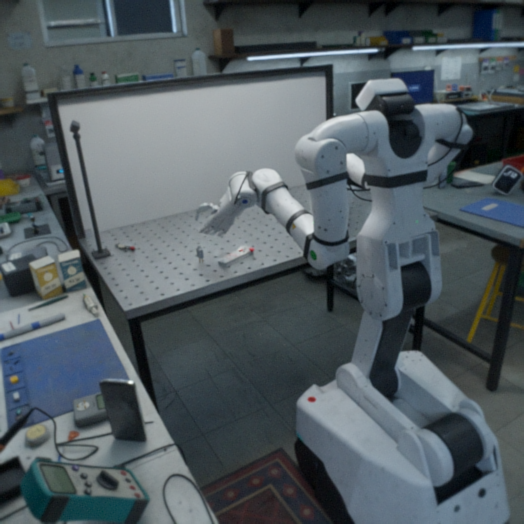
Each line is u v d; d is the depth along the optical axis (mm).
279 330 2650
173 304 1445
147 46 3319
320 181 1126
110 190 1946
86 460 874
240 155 2199
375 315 1349
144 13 6541
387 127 1168
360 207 2069
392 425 1397
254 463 1805
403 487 1275
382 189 1254
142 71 3361
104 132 1857
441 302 2813
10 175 3004
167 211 2107
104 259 1716
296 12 3788
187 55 3480
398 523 1300
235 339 2595
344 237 1230
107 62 3225
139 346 1452
